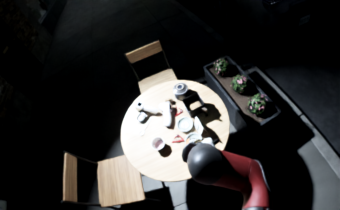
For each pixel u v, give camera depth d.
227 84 1.549
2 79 2.150
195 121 0.948
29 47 3.244
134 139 1.023
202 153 0.352
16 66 2.592
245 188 0.321
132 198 1.042
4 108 2.007
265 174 0.319
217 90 1.614
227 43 1.657
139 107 1.069
